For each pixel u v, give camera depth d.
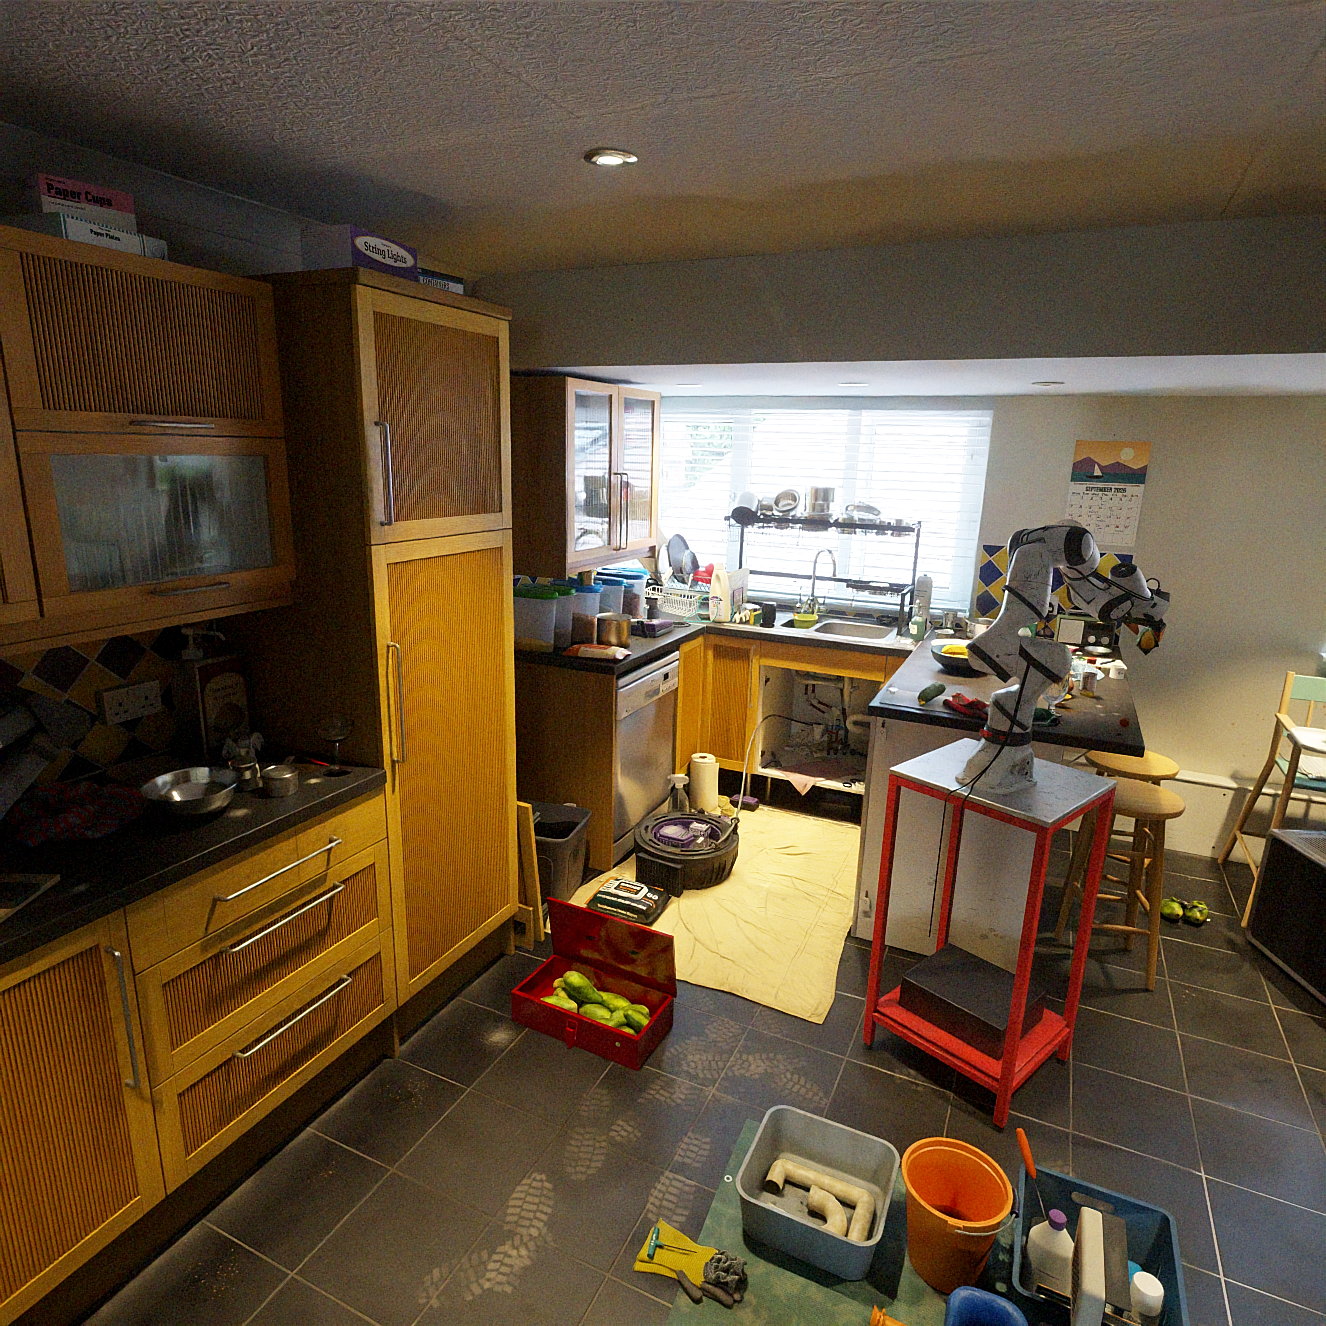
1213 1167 2.156
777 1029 2.627
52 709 1.551
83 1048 1.587
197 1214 1.948
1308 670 3.635
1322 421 3.434
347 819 2.124
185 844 1.778
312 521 2.140
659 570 4.517
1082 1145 2.214
